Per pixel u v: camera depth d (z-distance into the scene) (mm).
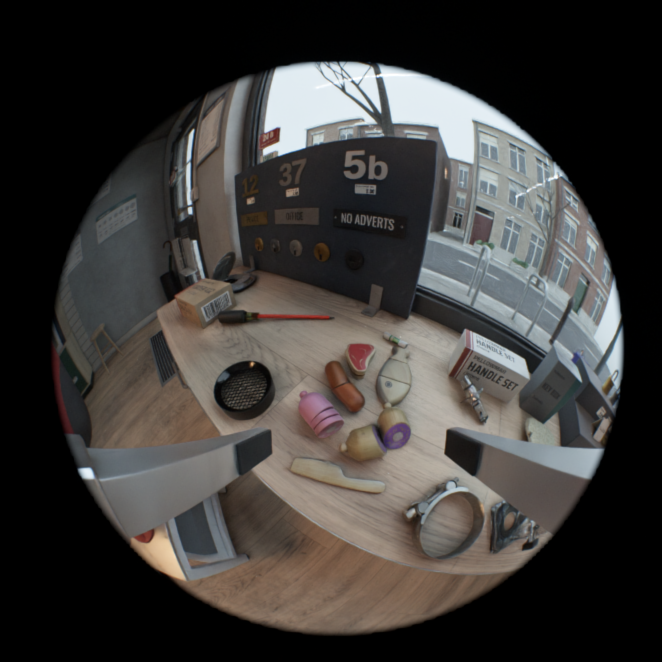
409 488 181
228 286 427
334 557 417
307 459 207
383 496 176
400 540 129
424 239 307
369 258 406
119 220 570
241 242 645
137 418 715
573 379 131
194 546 215
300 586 278
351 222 370
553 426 192
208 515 389
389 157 228
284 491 178
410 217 295
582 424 104
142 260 1150
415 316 462
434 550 107
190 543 218
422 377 316
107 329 965
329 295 520
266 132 322
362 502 172
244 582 231
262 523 509
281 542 453
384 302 451
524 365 236
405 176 242
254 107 208
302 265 537
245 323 417
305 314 446
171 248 1278
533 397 218
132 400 797
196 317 384
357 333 399
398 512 158
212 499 455
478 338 286
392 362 321
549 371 180
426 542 120
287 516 554
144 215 862
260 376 307
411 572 316
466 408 264
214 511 418
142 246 1063
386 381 291
